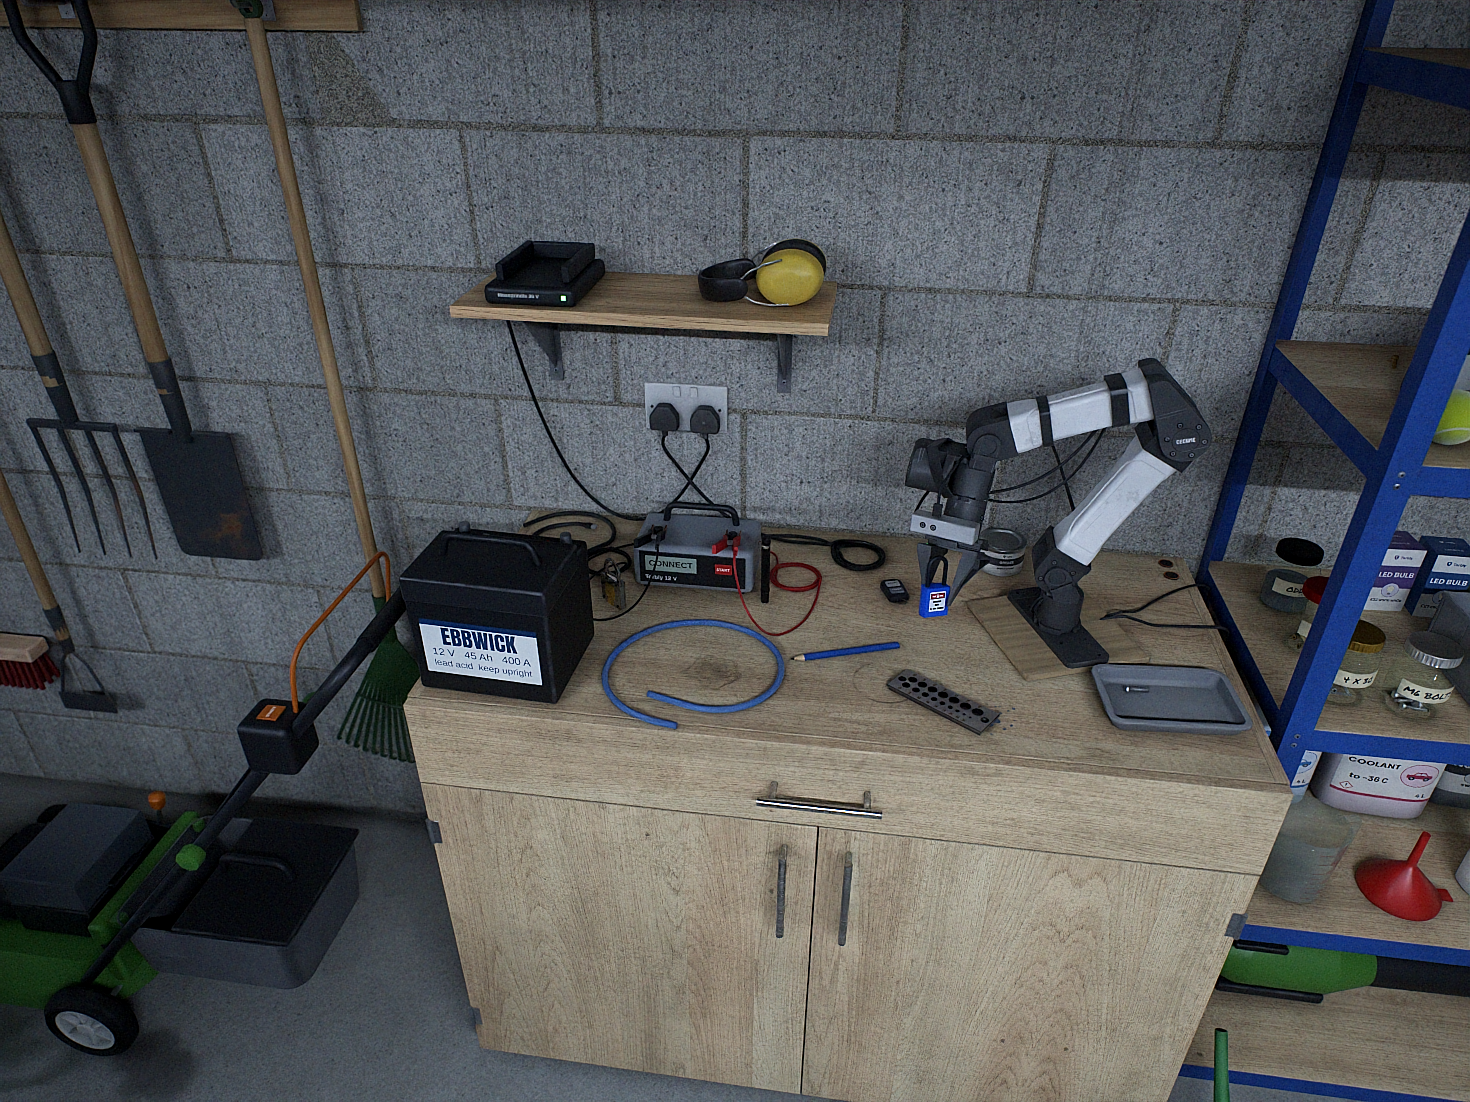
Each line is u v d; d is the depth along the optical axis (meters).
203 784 2.430
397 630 2.072
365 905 2.170
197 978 2.013
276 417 1.842
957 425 1.658
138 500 1.994
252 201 1.631
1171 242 1.458
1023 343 1.567
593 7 1.410
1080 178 1.430
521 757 1.394
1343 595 1.221
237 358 1.788
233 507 1.898
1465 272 1.012
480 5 1.428
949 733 1.324
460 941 1.640
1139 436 1.341
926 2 1.345
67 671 2.285
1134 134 1.391
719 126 1.466
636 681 1.419
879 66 1.394
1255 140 1.375
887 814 1.348
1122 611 1.534
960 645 1.495
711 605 1.587
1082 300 1.521
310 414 1.828
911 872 1.400
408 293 1.675
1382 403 1.284
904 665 1.452
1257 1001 1.842
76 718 2.371
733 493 1.785
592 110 1.480
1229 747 1.302
